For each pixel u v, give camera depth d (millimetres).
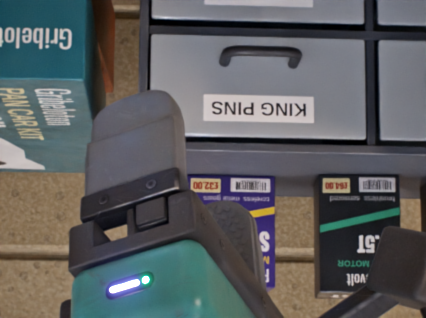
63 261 1104
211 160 813
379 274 428
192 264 439
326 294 854
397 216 852
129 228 460
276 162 819
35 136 890
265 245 856
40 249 1108
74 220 1111
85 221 473
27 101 788
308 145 789
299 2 801
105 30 956
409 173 854
